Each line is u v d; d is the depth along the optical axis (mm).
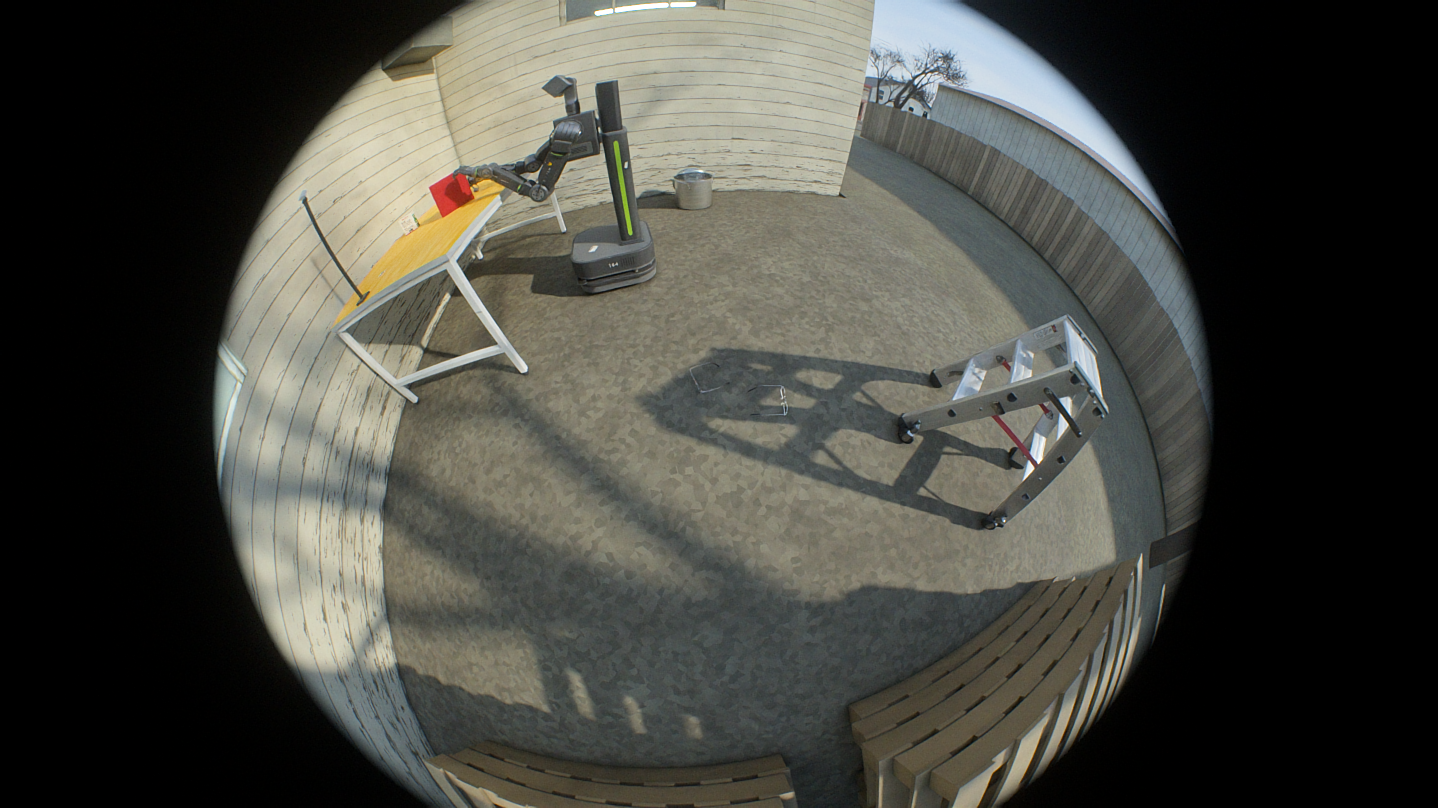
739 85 1334
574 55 805
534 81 910
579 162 1767
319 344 511
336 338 626
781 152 1974
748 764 501
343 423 695
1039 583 719
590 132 775
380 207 680
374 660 366
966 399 808
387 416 1030
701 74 1214
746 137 1821
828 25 640
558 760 449
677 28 752
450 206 842
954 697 401
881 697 603
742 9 574
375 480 871
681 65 1112
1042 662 262
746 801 300
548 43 599
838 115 1571
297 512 306
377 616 554
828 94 1372
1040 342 684
